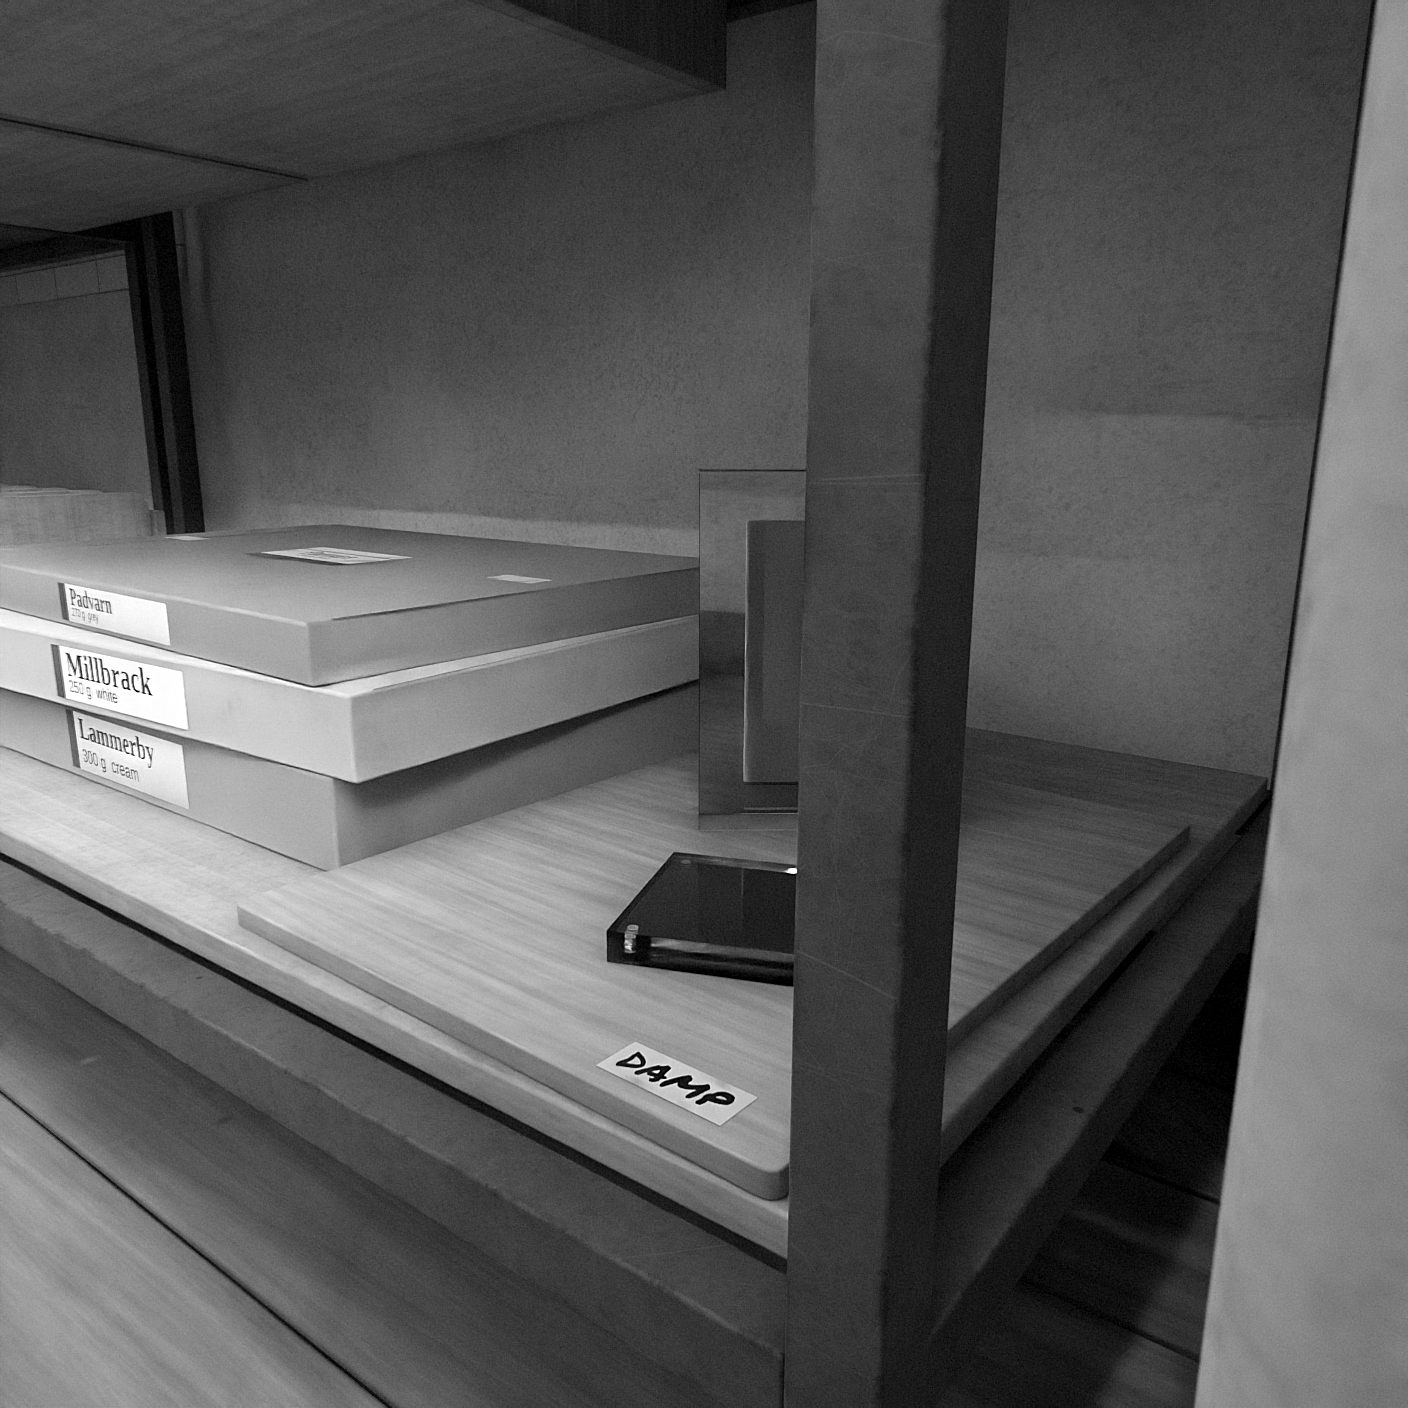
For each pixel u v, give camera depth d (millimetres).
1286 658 879
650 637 811
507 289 1305
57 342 1979
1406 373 70
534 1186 404
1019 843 656
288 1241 691
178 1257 677
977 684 1041
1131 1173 756
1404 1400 80
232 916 584
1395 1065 76
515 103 894
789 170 1058
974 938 533
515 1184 405
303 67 806
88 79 835
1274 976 84
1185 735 936
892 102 238
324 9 695
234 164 1110
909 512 253
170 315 1618
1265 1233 86
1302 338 831
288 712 635
